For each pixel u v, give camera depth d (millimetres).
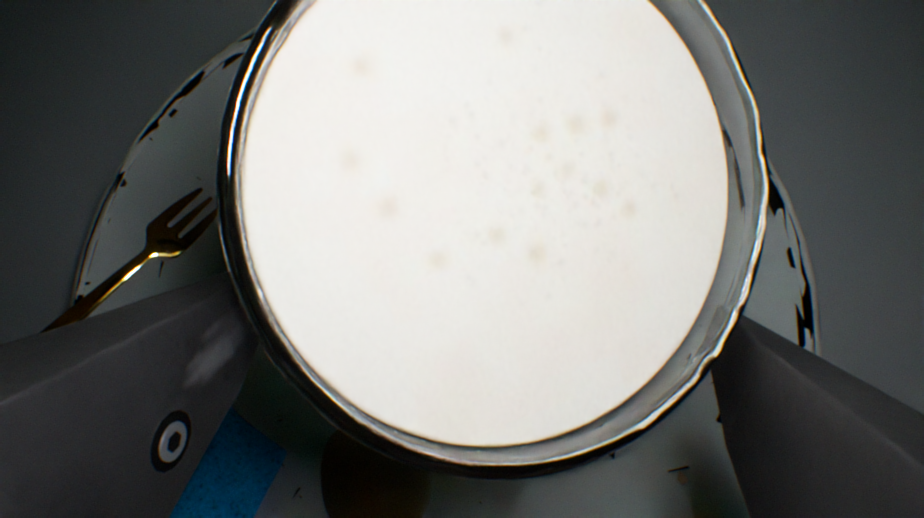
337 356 75
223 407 87
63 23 373
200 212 289
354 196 75
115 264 272
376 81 75
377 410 77
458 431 80
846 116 300
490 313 81
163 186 282
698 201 89
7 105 364
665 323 88
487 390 81
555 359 84
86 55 364
